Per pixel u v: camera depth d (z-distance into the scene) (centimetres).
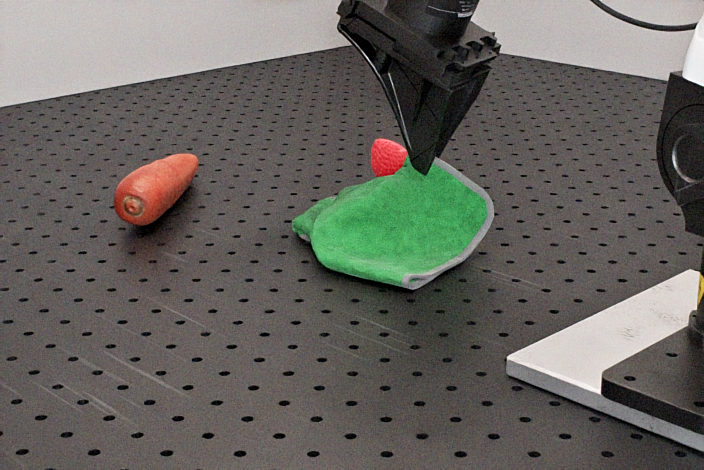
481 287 78.0
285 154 109.9
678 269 81.0
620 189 98.8
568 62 150.2
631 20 68.7
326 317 73.4
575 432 59.4
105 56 136.3
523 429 59.7
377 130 118.3
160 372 66.3
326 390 63.9
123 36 137.4
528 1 152.5
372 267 78.8
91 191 98.8
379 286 78.3
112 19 135.8
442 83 78.3
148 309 74.7
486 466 56.3
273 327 71.9
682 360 62.0
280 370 66.3
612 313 70.6
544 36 151.9
